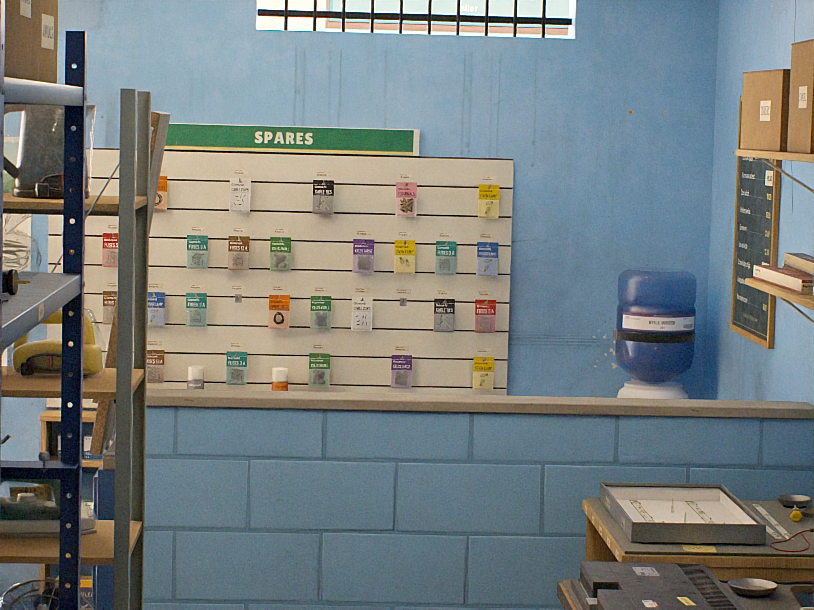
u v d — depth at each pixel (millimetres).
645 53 7123
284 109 7082
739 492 5615
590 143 7142
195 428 5528
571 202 7158
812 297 4860
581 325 7198
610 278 7188
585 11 7101
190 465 5538
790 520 5246
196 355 7124
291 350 7138
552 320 7192
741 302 6573
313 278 7119
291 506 5559
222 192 7078
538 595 5614
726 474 5609
